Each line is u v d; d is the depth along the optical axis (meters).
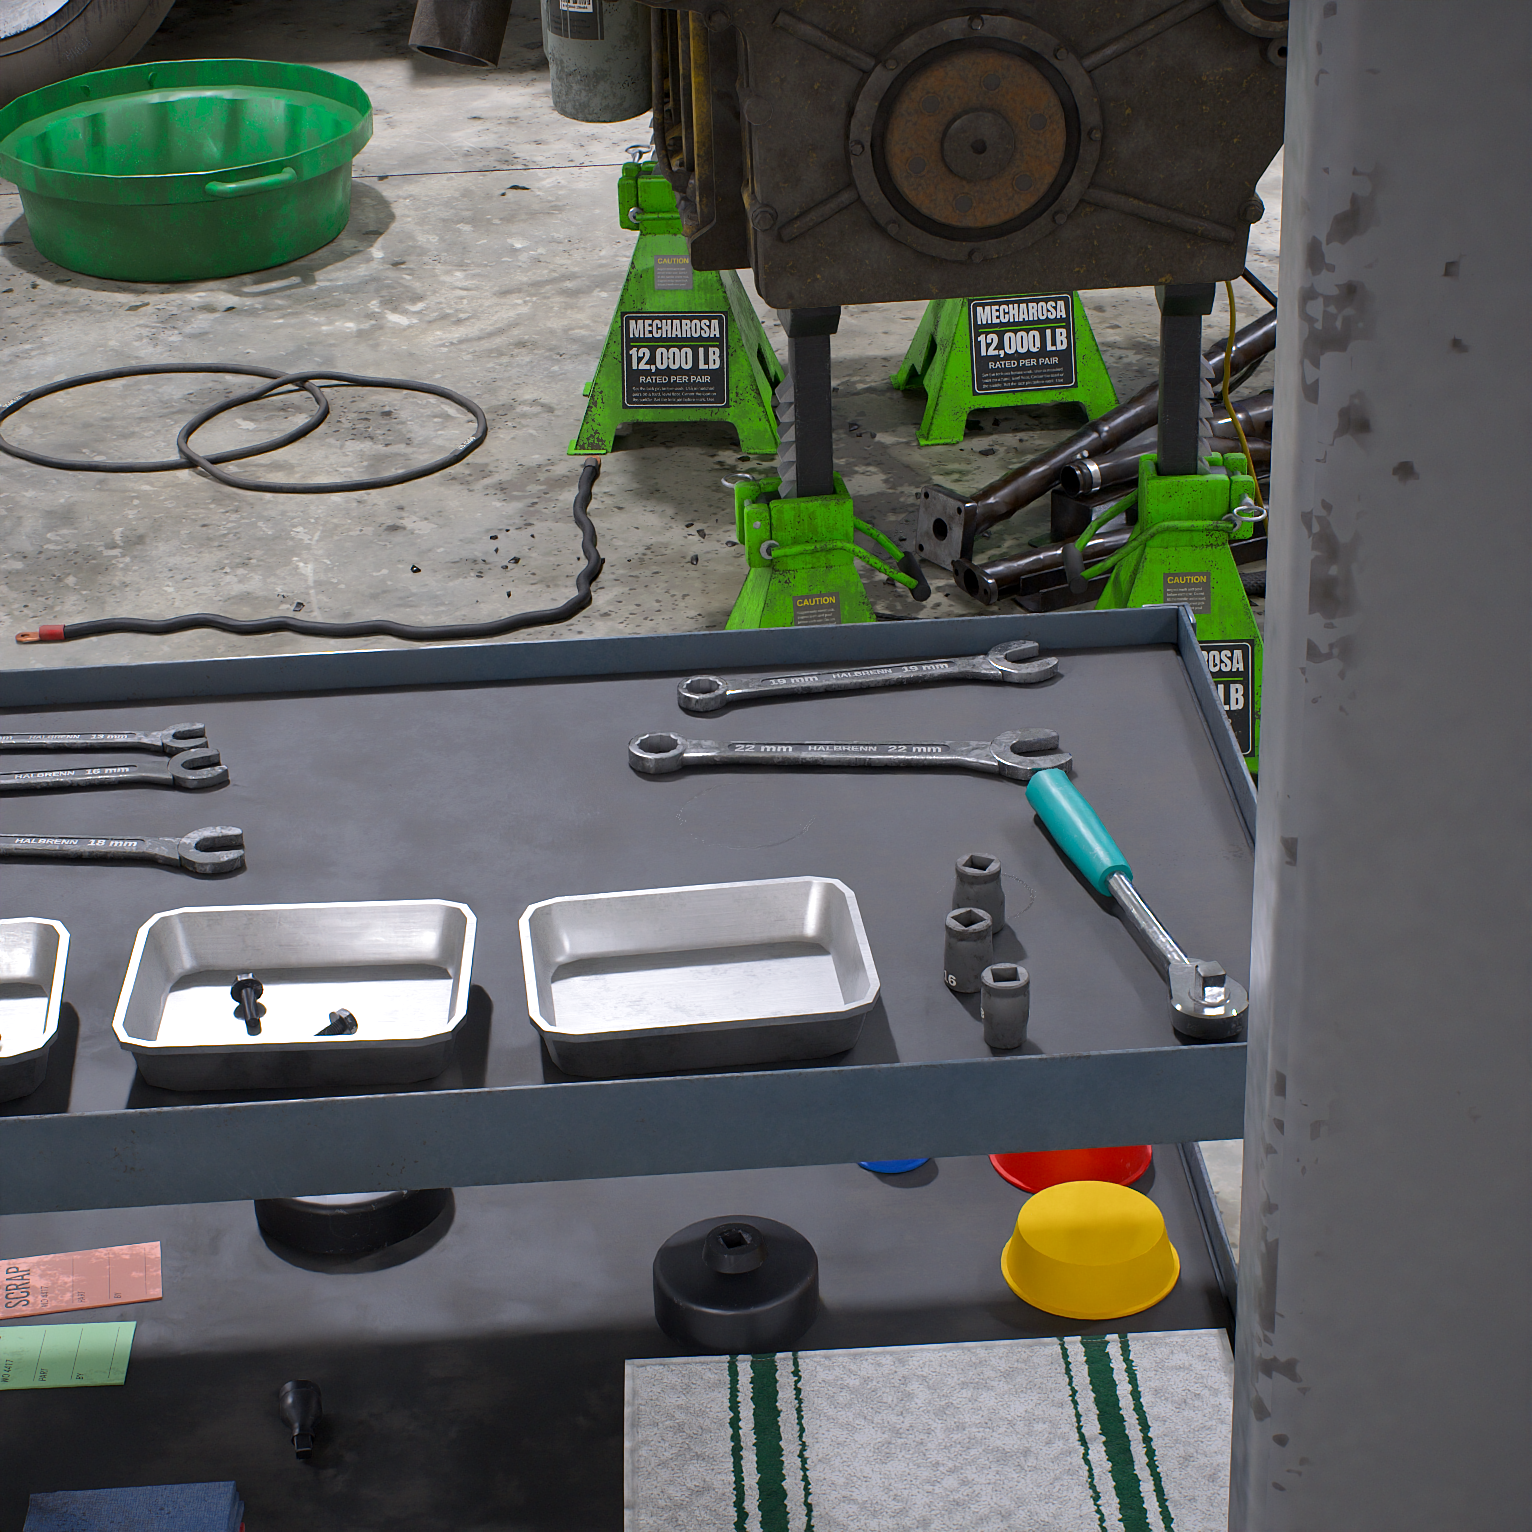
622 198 4.643
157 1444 2.075
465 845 2.020
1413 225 0.268
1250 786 2.010
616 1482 2.033
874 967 1.822
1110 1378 2.098
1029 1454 2.039
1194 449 3.718
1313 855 0.294
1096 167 3.506
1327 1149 0.307
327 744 2.135
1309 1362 0.318
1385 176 0.266
